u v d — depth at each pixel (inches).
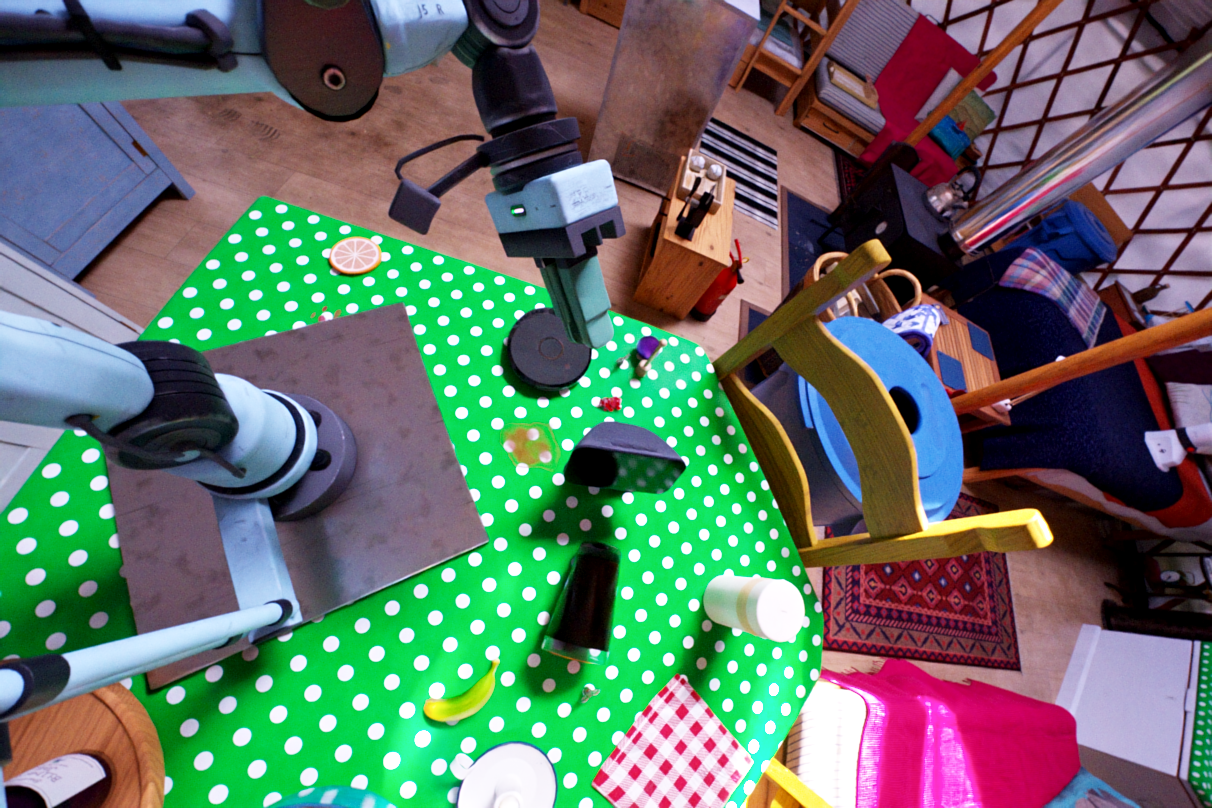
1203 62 34.05
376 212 55.29
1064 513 90.53
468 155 64.58
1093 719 62.15
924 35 95.76
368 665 16.29
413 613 17.61
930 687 47.48
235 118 52.58
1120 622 79.54
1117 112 40.54
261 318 19.44
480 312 23.87
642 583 21.68
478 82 7.70
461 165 8.28
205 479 11.63
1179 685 58.62
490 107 7.87
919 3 108.32
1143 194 98.54
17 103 4.19
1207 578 72.26
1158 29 83.31
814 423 31.82
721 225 55.36
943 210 65.65
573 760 17.61
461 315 23.40
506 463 21.47
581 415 23.83
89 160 35.13
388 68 6.56
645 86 56.94
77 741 11.41
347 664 16.04
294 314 20.10
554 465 22.31
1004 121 116.42
